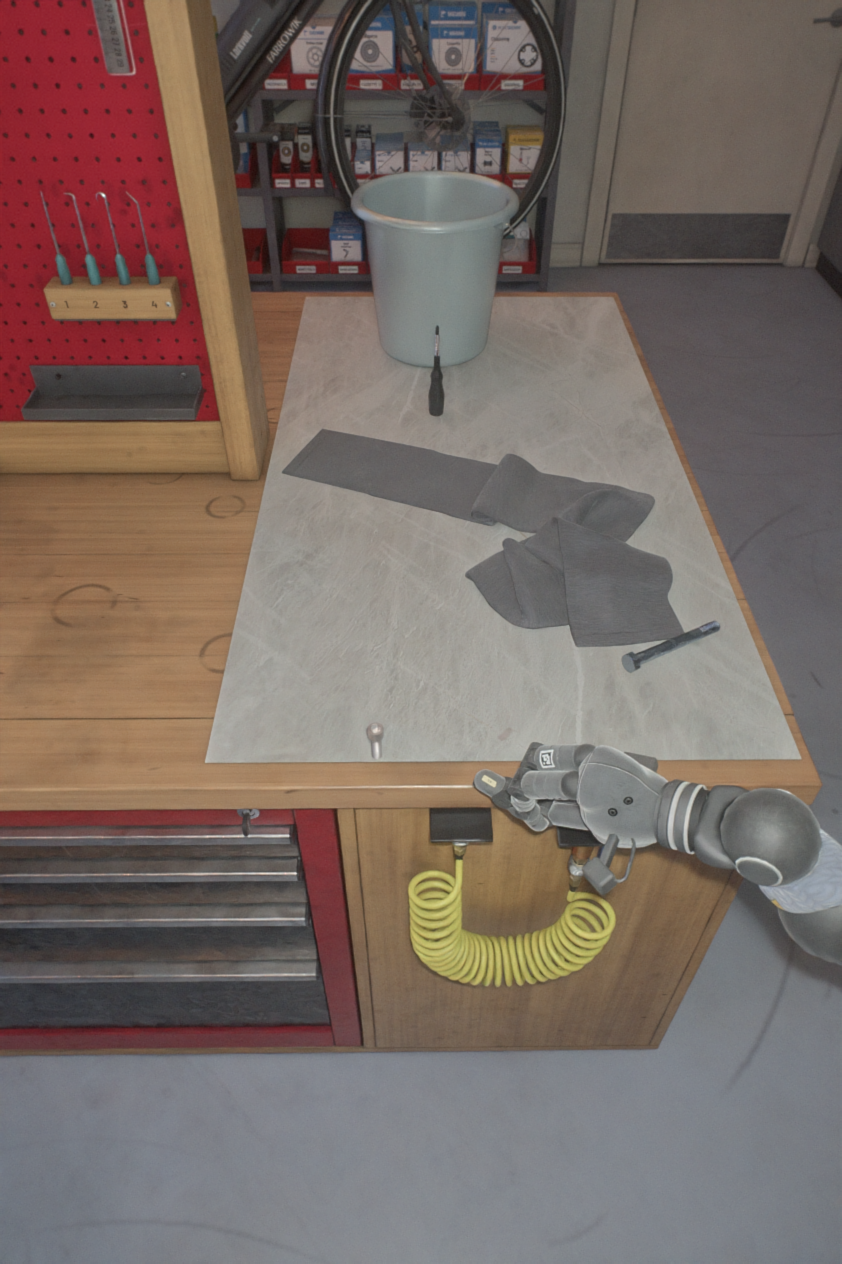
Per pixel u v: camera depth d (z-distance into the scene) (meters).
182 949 1.234
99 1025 1.419
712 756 0.946
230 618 1.106
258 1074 1.527
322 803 0.935
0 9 0.933
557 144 2.395
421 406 1.494
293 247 4.102
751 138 3.843
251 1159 1.431
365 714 0.988
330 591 1.142
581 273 4.147
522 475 1.310
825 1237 1.357
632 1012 1.382
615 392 1.532
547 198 3.678
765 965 1.675
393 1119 1.476
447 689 1.016
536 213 4.015
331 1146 1.446
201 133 0.996
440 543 1.217
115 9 0.926
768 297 3.954
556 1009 1.370
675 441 1.419
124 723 0.979
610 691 1.015
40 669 1.039
